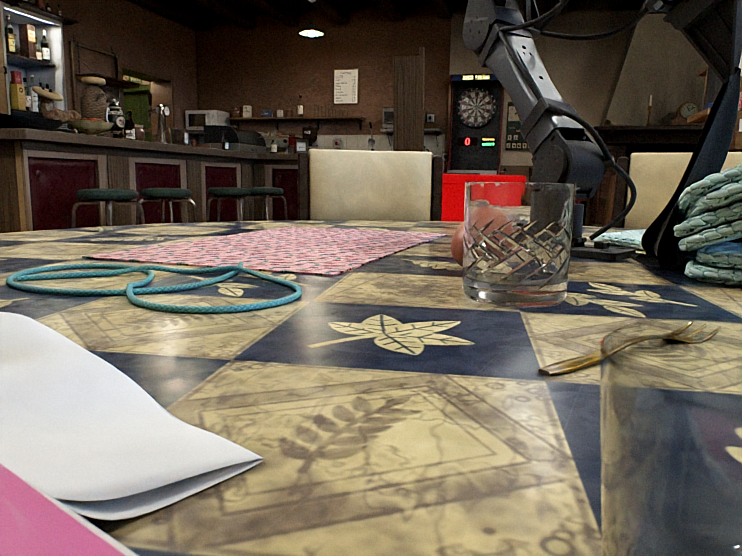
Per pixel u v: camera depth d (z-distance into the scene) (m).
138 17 6.993
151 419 0.219
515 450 0.209
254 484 0.183
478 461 0.201
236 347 0.330
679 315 0.433
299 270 0.598
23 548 0.099
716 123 0.637
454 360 0.314
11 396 0.195
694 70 6.241
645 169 1.285
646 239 0.763
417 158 1.420
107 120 4.322
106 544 0.106
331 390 0.266
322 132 7.896
